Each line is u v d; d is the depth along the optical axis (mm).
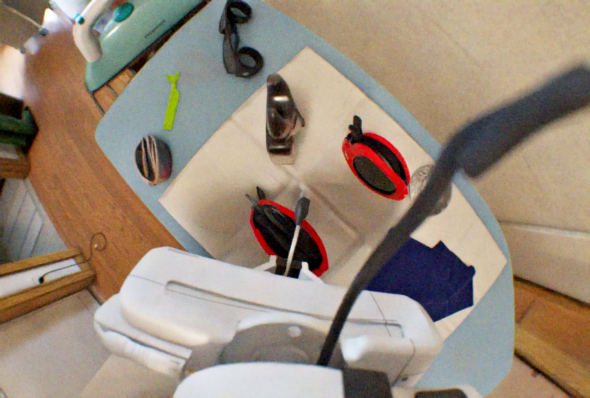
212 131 355
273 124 183
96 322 102
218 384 63
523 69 159
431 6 204
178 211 355
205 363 107
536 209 275
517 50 150
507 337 301
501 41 161
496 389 820
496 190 360
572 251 208
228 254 348
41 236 1379
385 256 62
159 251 163
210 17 357
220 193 350
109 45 325
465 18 179
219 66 354
